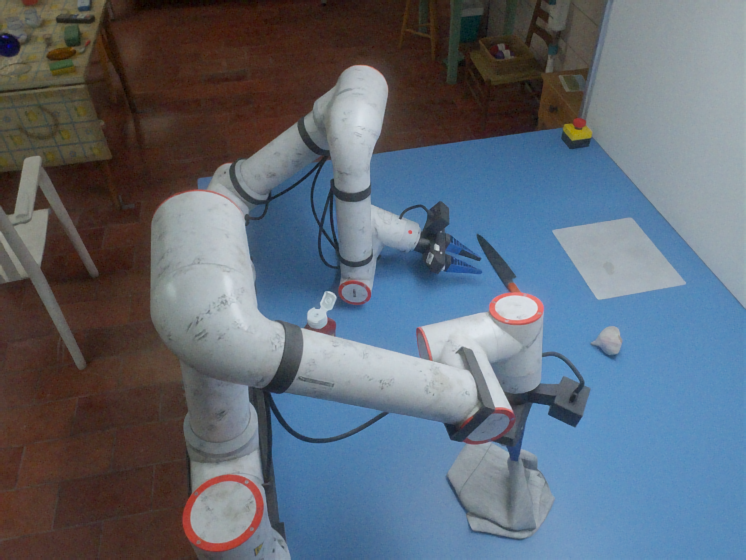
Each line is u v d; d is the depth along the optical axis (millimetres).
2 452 2245
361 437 1302
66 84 2754
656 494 1199
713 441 1277
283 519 1181
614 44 1891
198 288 663
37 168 2341
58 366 2518
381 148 3605
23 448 2254
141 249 3019
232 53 4548
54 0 3313
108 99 4096
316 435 1308
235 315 664
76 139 2826
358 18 4948
